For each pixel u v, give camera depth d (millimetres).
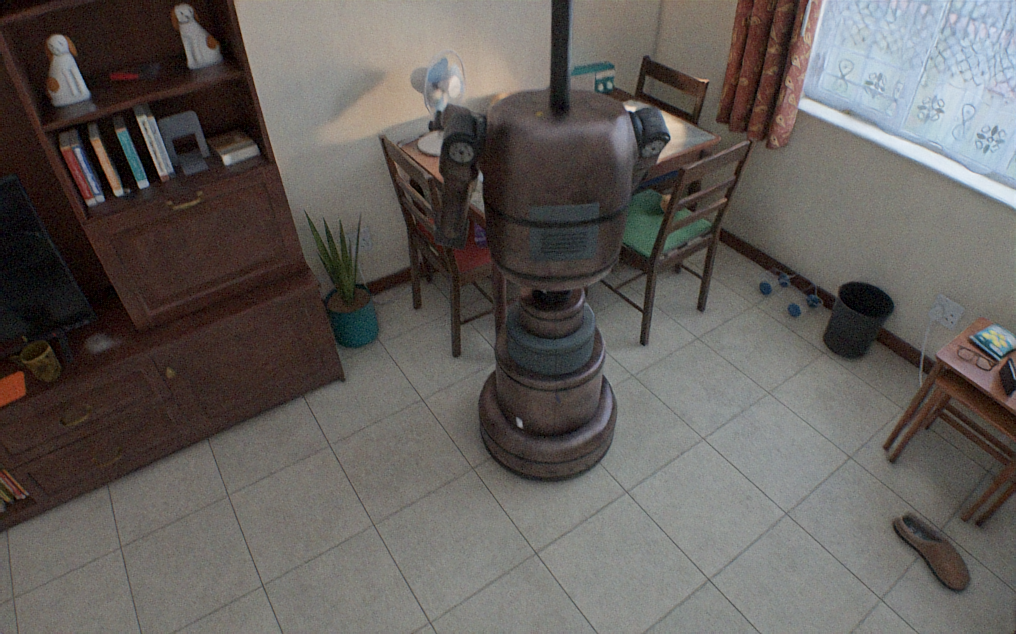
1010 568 1842
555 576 1891
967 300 2266
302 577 1881
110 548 1927
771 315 2820
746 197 3030
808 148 2626
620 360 2604
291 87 2176
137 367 1896
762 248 3071
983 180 2110
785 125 2518
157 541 1956
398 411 2396
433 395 2458
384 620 1783
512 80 2733
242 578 1871
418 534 2001
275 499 2094
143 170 1812
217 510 2055
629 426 2337
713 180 3169
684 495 2108
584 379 1915
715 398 2441
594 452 2103
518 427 2088
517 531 2009
